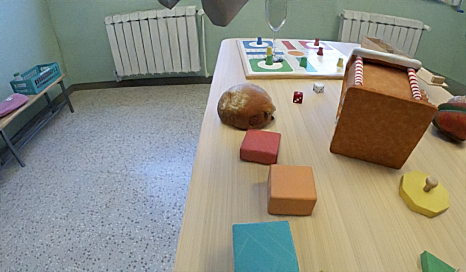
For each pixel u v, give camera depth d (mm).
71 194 1173
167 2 215
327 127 406
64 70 2139
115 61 1989
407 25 1622
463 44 1697
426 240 216
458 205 246
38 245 904
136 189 1211
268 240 196
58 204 1112
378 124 279
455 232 216
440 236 217
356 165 326
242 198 291
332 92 517
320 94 509
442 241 211
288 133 396
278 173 277
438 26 1678
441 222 231
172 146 1497
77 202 1129
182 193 1189
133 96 2097
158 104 1948
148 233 998
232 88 410
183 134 1596
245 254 186
